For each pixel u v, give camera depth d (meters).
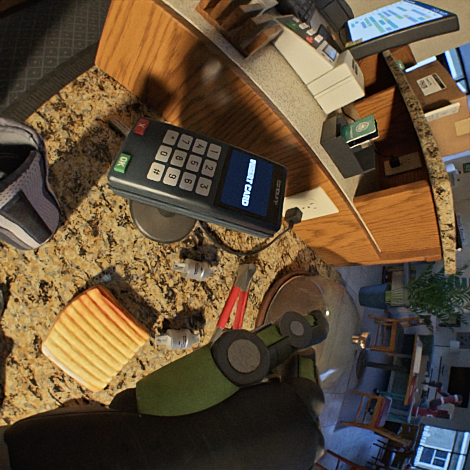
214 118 0.299
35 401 0.161
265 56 0.277
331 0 0.613
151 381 0.057
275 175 0.222
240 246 0.394
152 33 0.198
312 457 0.053
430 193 0.277
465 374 3.499
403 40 0.325
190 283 0.323
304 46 0.278
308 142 0.304
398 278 3.316
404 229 0.371
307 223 0.448
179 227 0.312
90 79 0.250
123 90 0.285
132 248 0.276
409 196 0.303
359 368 2.347
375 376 2.847
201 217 0.213
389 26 0.349
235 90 0.248
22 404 0.149
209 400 0.054
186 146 0.197
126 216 0.276
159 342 0.263
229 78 0.235
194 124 0.321
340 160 0.340
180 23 0.183
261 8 0.218
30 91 0.678
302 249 0.514
